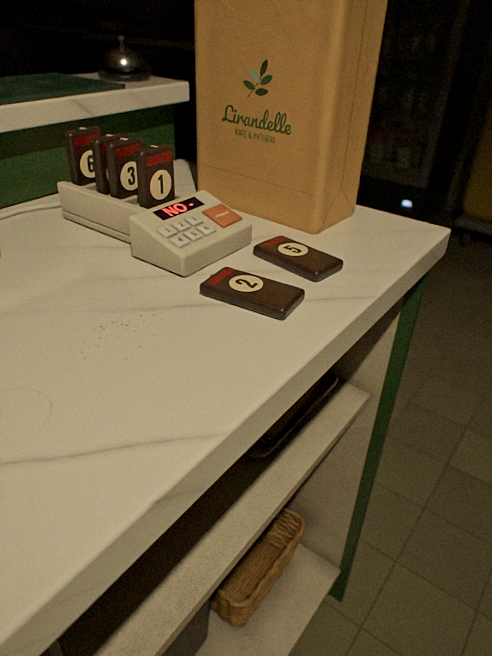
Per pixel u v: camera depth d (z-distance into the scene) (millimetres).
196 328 450
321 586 1079
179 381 388
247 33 580
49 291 496
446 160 3053
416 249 615
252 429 375
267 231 644
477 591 1205
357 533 1025
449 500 1424
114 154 568
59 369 394
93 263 550
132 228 541
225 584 1073
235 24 585
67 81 743
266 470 700
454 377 1897
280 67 572
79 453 324
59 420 348
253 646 974
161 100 796
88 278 521
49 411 355
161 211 557
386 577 1225
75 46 4341
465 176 3307
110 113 729
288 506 1127
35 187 707
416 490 1449
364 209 727
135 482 306
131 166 593
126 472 312
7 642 234
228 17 587
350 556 1072
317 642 1095
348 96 577
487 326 2211
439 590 1203
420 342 2086
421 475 1496
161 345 427
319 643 1094
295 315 475
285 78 574
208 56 627
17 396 367
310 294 510
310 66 550
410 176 2939
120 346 423
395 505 1402
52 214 665
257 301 469
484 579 1231
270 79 586
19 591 248
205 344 430
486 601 1185
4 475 307
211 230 555
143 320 458
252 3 561
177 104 3693
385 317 765
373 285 532
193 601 545
